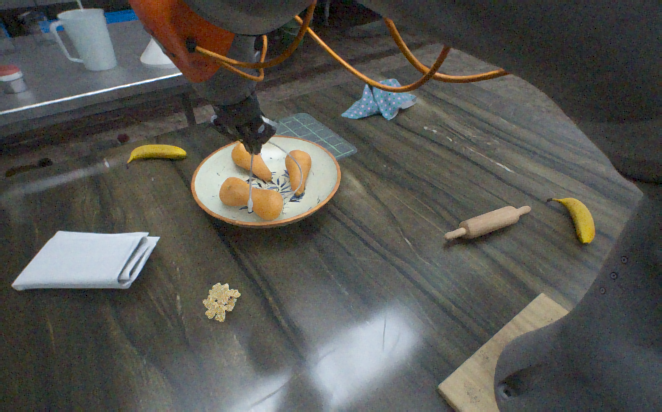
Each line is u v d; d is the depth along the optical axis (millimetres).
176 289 661
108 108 1069
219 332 599
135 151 946
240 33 313
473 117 1191
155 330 600
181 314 623
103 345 578
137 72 1109
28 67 1123
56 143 2457
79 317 615
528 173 958
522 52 136
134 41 1328
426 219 815
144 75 1093
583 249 755
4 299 638
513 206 855
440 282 684
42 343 579
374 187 900
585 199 880
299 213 789
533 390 454
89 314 619
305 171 852
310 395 527
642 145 179
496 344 576
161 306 634
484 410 502
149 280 675
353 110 1188
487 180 931
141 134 2560
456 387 525
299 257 724
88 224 783
